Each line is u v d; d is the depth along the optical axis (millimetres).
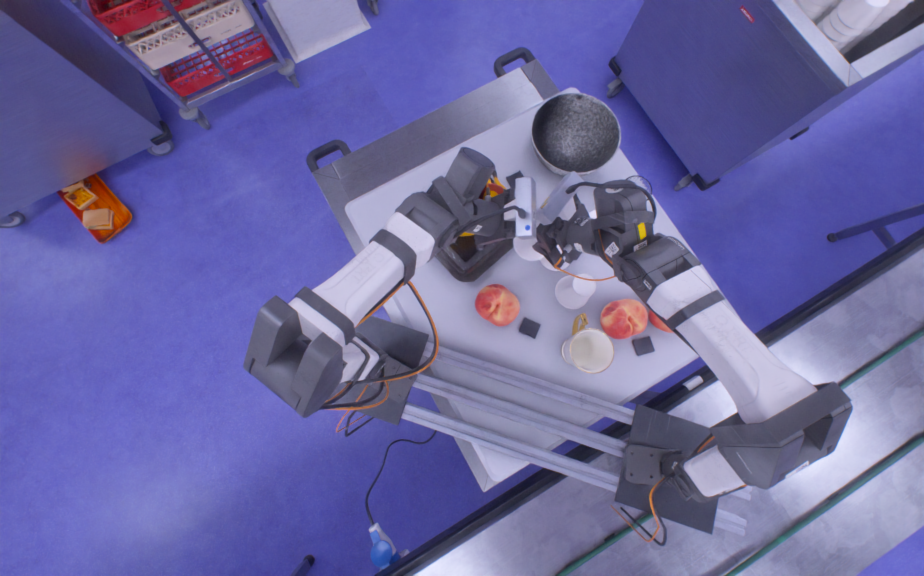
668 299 480
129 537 1739
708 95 1618
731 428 445
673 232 919
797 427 386
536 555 929
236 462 1802
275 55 1948
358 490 1781
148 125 1827
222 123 2141
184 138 2122
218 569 1716
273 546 1735
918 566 1732
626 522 943
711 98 1613
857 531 942
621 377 853
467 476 1795
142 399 1855
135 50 1610
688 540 936
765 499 955
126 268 1979
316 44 2213
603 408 816
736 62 1447
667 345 867
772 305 1959
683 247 504
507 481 1792
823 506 942
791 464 415
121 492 1775
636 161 2109
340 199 1082
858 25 1242
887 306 1050
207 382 1871
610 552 931
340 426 1835
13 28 1282
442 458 1810
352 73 2206
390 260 459
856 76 1189
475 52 2237
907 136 2147
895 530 943
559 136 951
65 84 1502
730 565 926
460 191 534
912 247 1115
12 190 1765
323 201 2055
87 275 1971
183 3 1547
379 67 2215
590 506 950
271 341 395
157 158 2098
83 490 1776
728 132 1622
